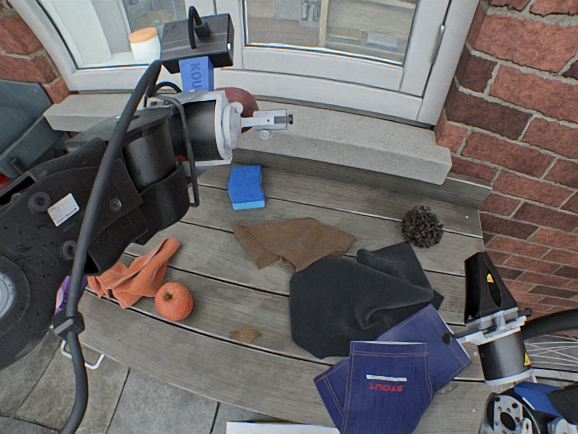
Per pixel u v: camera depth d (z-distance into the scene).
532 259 0.785
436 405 0.406
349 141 0.569
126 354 0.440
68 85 0.684
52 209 0.107
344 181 0.681
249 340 0.472
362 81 0.563
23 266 0.093
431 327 0.484
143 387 1.117
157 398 1.096
